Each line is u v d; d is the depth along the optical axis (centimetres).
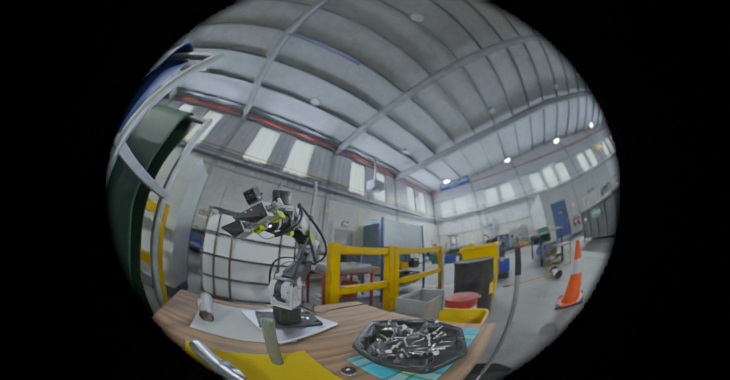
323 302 140.4
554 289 46.0
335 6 140.8
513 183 900.8
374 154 993.3
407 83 517.0
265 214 28.6
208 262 72.4
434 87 519.3
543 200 420.7
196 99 361.5
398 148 938.1
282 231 39.7
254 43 232.8
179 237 76.3
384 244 240.9
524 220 754.8
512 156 916.1
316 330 29.6
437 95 559.5
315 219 671.9
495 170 1056.3
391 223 268.9
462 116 657.4
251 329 20.4
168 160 72.3
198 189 118.5
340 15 187.2
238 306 32.3
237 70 334.3
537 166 728.7
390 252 185.8
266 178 587.0
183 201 84.2
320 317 42.2
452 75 437.9
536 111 398.1
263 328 14.0
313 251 55.1
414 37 288.8
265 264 103.1
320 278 376.9
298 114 662.1
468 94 517.2
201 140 393.1
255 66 351.8
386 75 484.8
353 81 514.6
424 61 397.4
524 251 453.6
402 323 35.1
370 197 943.9
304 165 742.9
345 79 502.8
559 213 325.5
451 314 72.5
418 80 495.6
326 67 437.2
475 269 113.4
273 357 9.9
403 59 401.7
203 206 374.6
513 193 892.4
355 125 756.9
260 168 577.8
